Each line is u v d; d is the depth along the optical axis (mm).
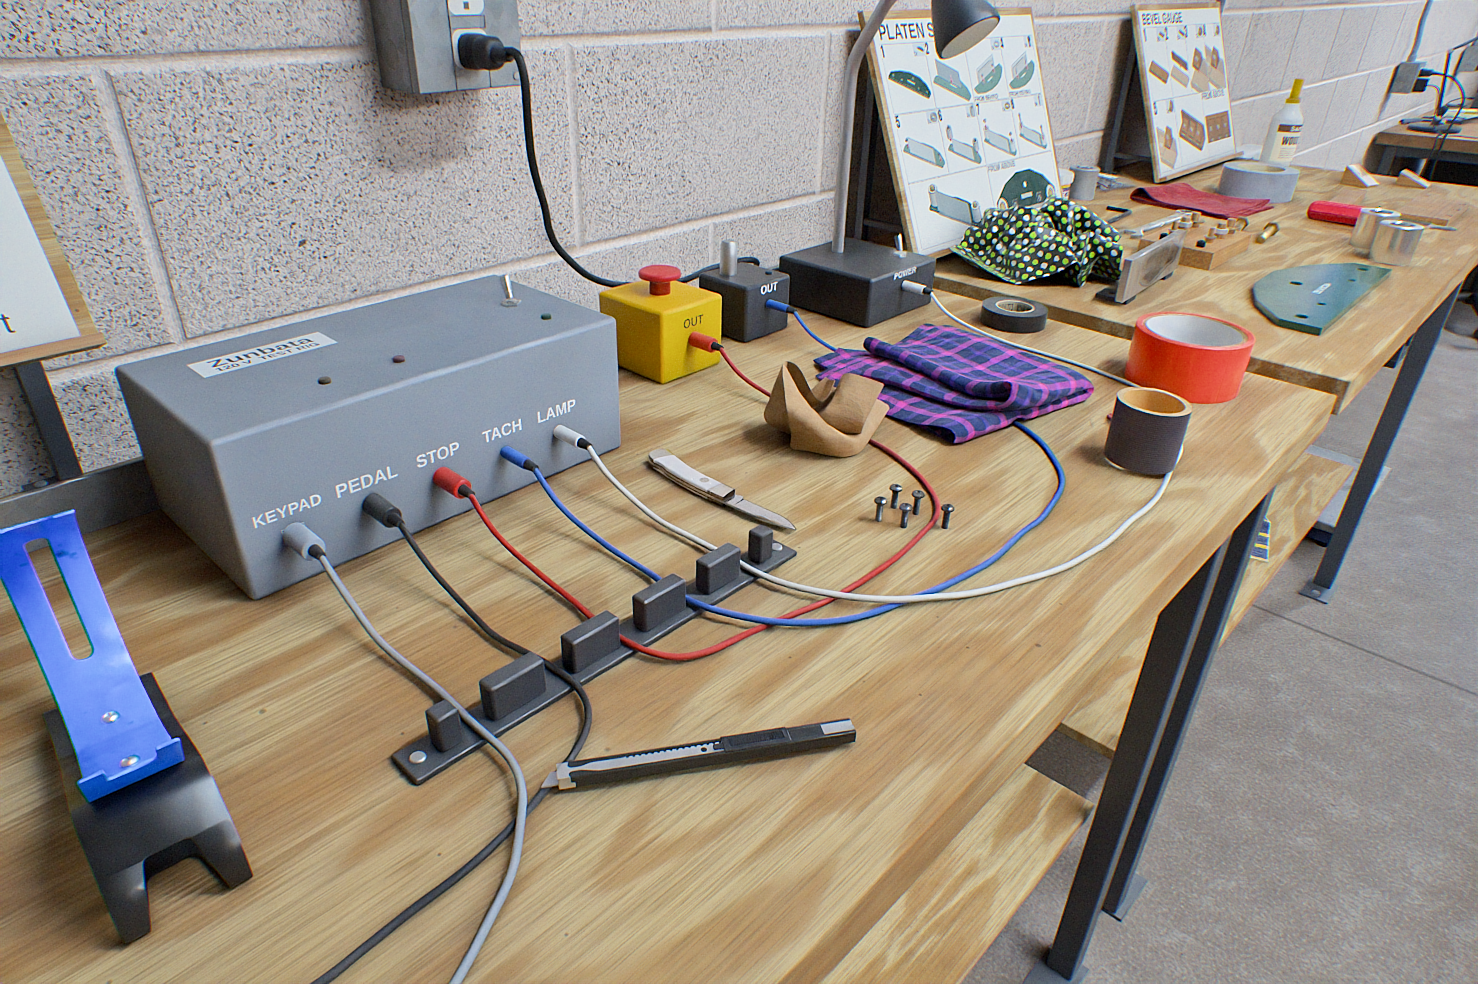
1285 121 1844
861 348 958
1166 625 1013
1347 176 1777
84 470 715
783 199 1199
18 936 372
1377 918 1418
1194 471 737
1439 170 4085
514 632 546
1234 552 1082
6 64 599
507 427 660
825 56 1161
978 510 678
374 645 533
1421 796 1630
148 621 548
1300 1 2384
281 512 557
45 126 622
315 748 463
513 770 443
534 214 931
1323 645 1992
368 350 632
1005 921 1072
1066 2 1534
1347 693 1860
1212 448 774
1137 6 1670
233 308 752
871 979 999
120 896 361
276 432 536
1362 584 2196
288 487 554
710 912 387
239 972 360
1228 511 687
